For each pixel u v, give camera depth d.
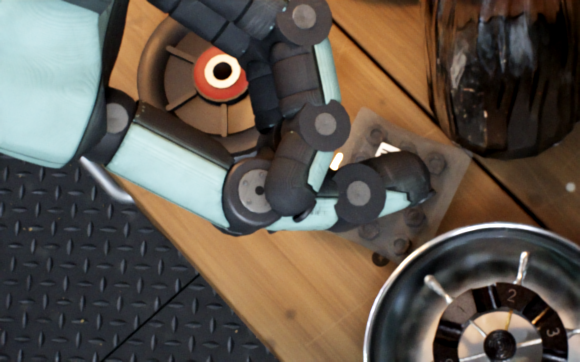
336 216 0.620
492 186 0.796
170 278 1.757
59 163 0.597
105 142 0.593
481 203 0.794
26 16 0.568
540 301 0.740
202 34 0.640
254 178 0.605
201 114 0.813
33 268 1.784
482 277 0.777
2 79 0.573
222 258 0.804
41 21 0.569
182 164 0.598
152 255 1.769
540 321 0.737
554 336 0.731
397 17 0.833
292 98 0.609
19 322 1.766
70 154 0.586
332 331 0.784
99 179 0.964
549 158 0.796
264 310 0.792
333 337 0.783
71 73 0.575
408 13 0.833
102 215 1.792
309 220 0.616
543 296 0.771
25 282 1.780
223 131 0.805
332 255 0.796
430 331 0.773
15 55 0.572
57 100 0.573
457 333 0.742
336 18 0.838
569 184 0.791
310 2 0.613
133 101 0.602
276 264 0.799
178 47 0.827
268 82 0.637
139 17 0.854
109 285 1.764
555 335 0.731
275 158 0.608
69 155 0.586
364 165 0.625
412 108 0.815
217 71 0.821
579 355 0.759
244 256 0.802
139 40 0.849
